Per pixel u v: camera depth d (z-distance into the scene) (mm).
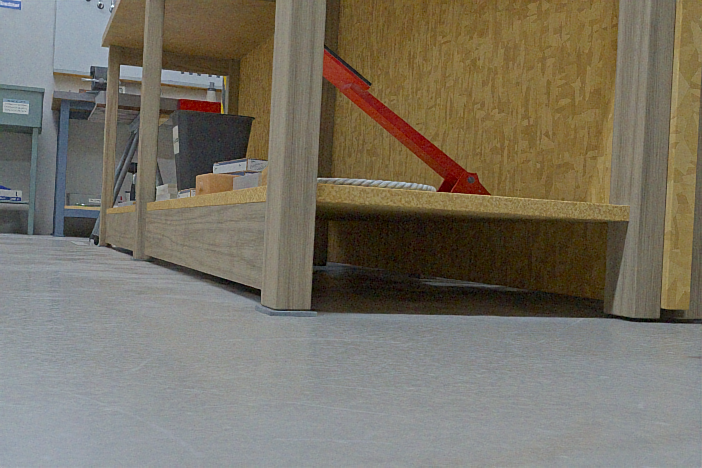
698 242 1256
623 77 1267
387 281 2022
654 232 1230
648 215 1226
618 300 1254
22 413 452
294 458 389
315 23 1060
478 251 1747
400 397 553
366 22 2411
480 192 1396
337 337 860
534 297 1692
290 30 1050
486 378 648
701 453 440
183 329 861
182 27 3325
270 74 3380
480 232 1743
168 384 556
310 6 1058
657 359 816
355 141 2448
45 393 507
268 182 1105
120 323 885
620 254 1254
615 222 1269
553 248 1497
